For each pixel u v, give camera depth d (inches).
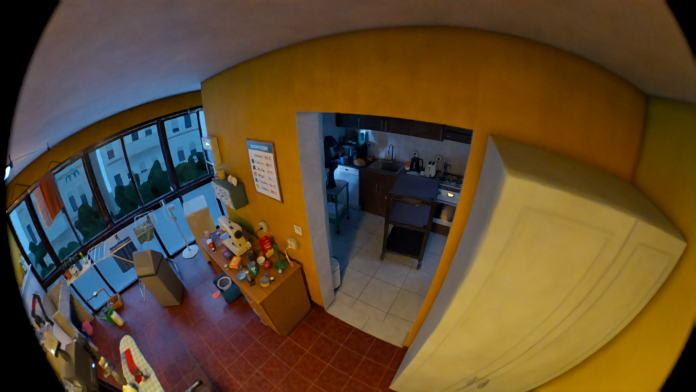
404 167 136.79
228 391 39.53
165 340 46.85
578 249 10.32
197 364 44.49
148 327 47.54
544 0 7.36
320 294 74.78
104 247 43.35
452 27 22.22
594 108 15.22
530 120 22.35
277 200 60.19
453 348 22.76
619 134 13.37
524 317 15.15
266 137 51.94
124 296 53.74
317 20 23.00
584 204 9.27
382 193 135.30
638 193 10.09
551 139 21.44
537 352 15.48
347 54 31.97
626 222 6.83
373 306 83.67
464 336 20.63
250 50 34.60
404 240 113.59
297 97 41.30
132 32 7.20
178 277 81.35
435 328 22.69
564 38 11.65
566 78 16.45
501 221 13.60
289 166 51.59
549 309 13.22
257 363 53.88
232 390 40.50
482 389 25.10
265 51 38.48
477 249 16.32
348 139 150.17
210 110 64.85
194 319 62.88
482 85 24.17
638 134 10.43
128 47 9.20
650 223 4.89
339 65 33.65
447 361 25.06
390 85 31.11
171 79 37.60
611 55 7.48
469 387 26.65
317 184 57.57
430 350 25.56
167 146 83.22
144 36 9.59
